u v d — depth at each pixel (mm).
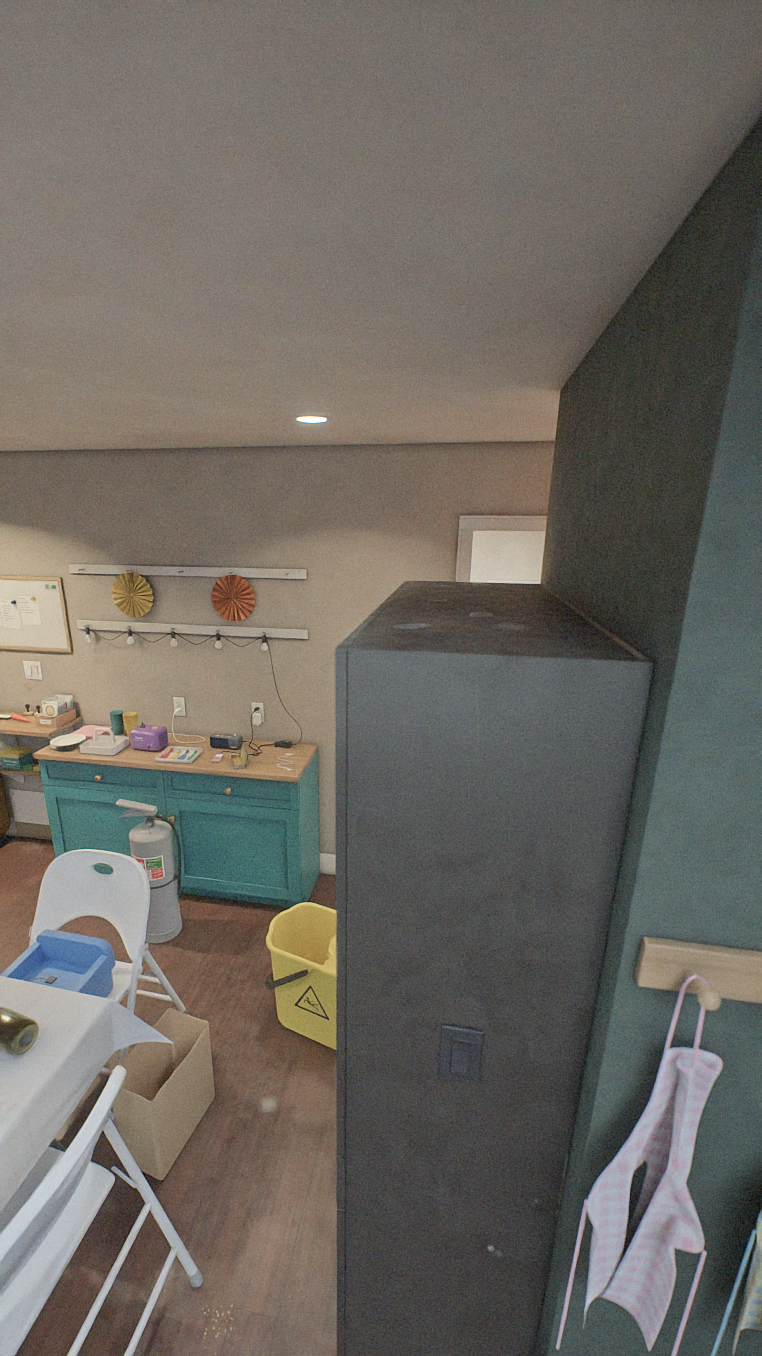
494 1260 1078
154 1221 1702
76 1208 1376
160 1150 1769
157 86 493
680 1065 769
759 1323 857
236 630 3044
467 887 847
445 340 1161
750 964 711
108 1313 1503
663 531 705
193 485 2870
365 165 599
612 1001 790
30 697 3446
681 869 710
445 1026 928
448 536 2710
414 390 1590
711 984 730
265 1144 1916
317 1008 2223
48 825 3716
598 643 814
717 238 599
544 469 2547
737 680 632
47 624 3260
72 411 1924
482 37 442
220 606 3006
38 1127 1357
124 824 3075
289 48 453
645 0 410
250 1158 1873
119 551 3053
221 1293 1543
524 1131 968
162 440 2573
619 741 739
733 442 567
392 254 795
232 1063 2203
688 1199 756
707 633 623
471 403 1753
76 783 3044
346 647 781
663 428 728
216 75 481
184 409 1877
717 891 710
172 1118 1814
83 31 439
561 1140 958
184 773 2894
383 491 2705
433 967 902
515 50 453
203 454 2814
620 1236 847
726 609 613
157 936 2819
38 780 3626
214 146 571
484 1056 936
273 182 630
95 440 2589
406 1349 1212
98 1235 1667
